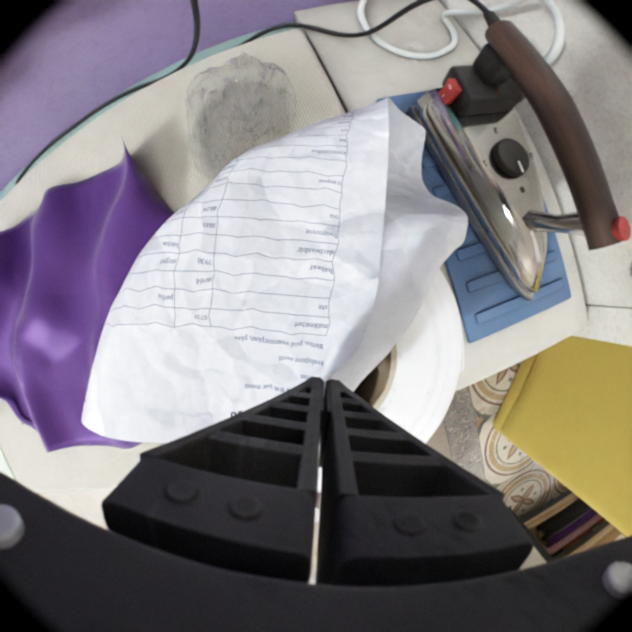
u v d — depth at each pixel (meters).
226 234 0.122
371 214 0.124
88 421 0.129
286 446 0.055
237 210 0.121
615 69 0.109
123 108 0.235
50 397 0.254
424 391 0.145
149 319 0.121
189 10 0.194
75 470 0.267
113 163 0.240
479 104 0.175
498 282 0.252
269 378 0.133
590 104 0.160
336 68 0.242
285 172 0.124
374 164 0.123
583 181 0.124
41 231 0.218
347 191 0.124
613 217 0.118
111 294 0.227
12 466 0.272
